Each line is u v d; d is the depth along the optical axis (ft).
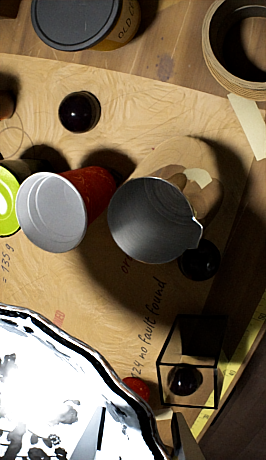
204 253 1.358
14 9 1.344
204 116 1.280
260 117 1.215
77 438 0.738
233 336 1.506
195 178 1.005
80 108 1.330
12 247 1.741
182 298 1.526
